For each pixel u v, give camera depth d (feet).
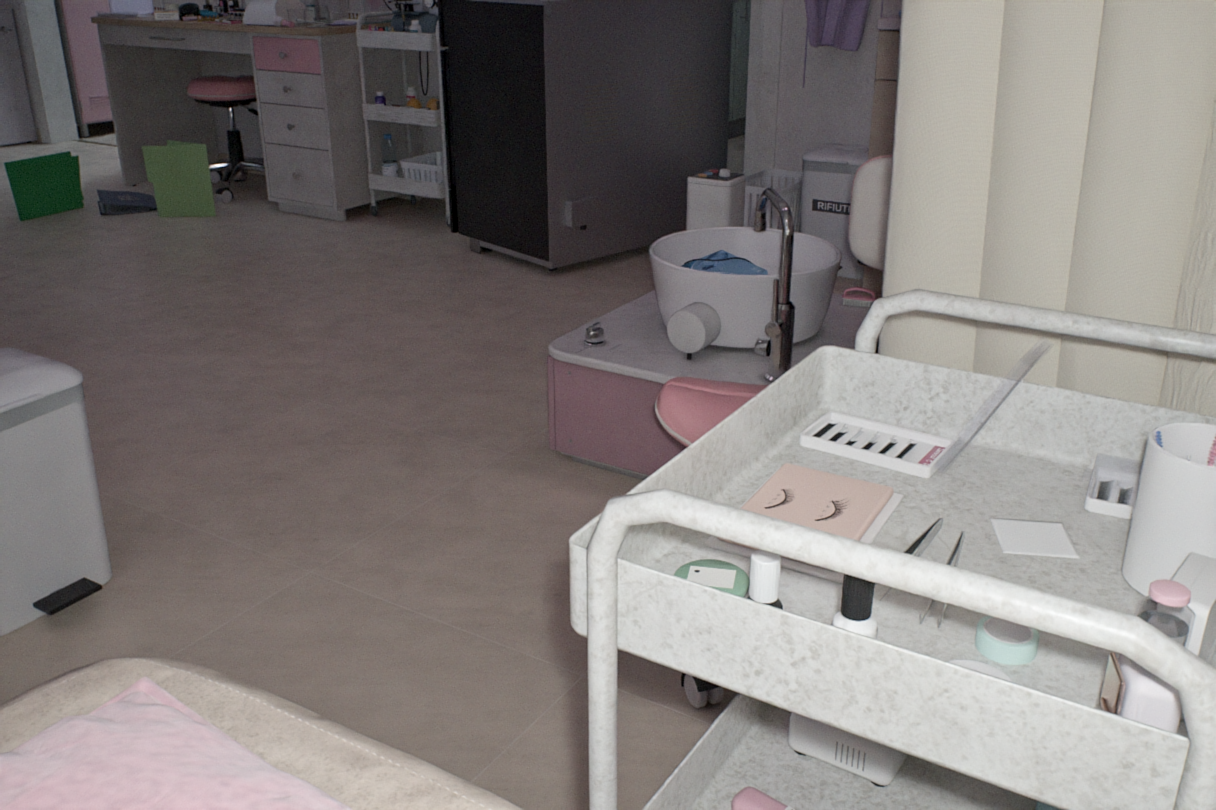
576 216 12.480
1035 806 3.061
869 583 1.943
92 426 8.799
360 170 15.194
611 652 2.132
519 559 6.905
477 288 12.251
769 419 2.956
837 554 1.774
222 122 18.320
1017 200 3.364
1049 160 3.258
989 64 3.330
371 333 10.861
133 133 17.126
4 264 13.184
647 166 13.117
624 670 5.857
